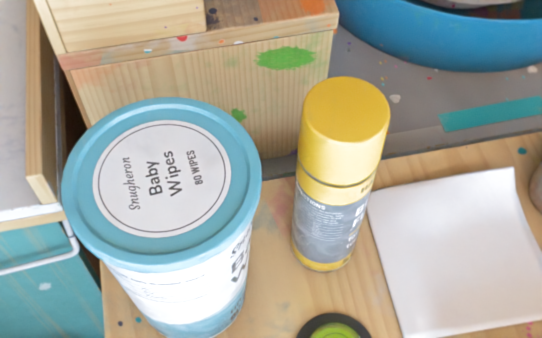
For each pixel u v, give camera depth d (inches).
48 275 29.34
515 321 18.20
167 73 19.40
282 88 21.20
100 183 13.04
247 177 13.10
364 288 18.88
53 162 23.24
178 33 18.08
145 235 12.37
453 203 20.05
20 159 23.89
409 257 18.99
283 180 21.01
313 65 20.52
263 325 18.26
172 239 12.33
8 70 26.39
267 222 20.13
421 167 21.27
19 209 22.74
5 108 25.27
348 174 14.30
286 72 20.54
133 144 13.58
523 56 25.93
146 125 13.87
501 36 24.35
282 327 18.23
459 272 19.04
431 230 19.67
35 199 22.92
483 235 19.73
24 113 25.12
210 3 18.96
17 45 27.19
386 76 27.13
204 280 13.58
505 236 19.71
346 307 18.55
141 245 12.26
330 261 18.45
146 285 13.37
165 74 19.42
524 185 20.85
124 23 17.34
